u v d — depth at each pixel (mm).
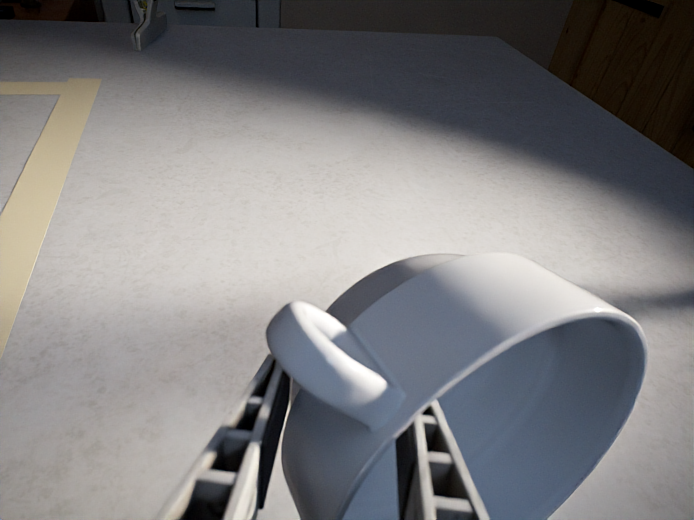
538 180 458
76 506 202
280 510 209
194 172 407
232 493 79
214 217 362
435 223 386
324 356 89
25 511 198
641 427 260
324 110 528
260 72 594
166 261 320
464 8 1573
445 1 1541
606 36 1513
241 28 722
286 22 1450
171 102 505
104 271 308
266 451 94
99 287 297
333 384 90
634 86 1438
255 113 505
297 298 307
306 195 398
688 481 239
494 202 420
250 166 423
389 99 571
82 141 426
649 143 553
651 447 251
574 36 1676
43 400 236
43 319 274
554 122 570
